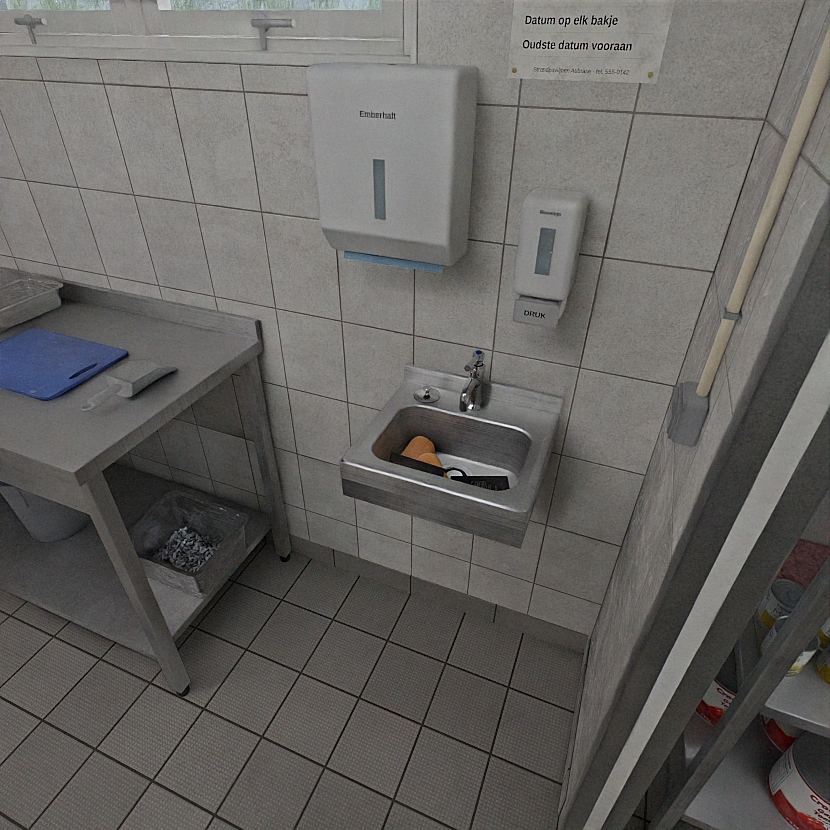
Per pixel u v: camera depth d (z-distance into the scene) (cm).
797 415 55.1
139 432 118.9
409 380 139.1
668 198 97.2
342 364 146.9
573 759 136.1
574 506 142.6
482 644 174.7
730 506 63.3
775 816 118.1
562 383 124.8
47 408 123.3
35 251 170.1
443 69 89.2
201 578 157.5
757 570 66.6
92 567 173.3
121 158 138.4
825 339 50.5
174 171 134.3
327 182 106.2
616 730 95.0
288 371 156.0
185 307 155.3
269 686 162.7
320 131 101.3
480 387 126.6
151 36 122.8
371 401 150.0
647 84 89.7
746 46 82.7
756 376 55.8
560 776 143.8
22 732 151.3
